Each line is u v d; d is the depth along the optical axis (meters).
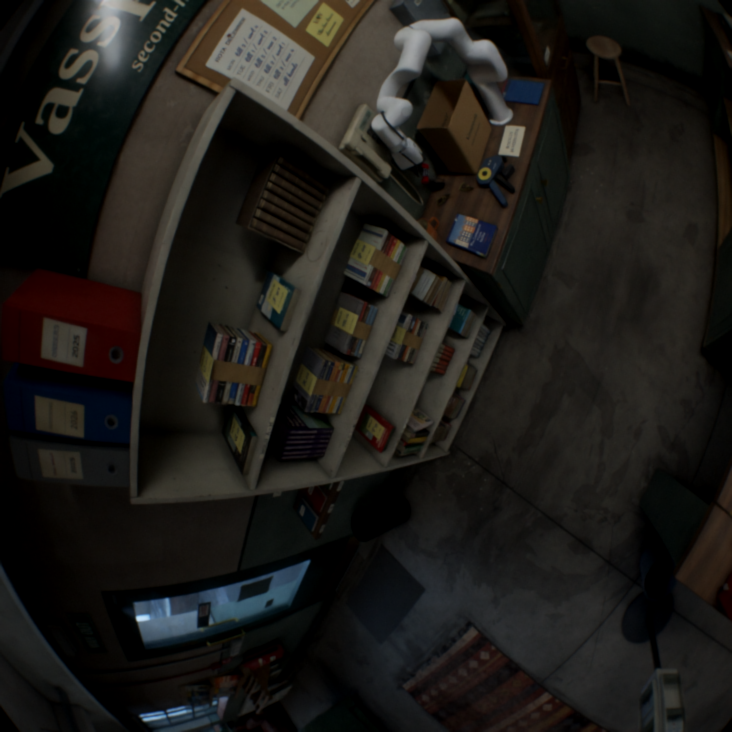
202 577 1.197
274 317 0.775
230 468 0.866
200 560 1.151
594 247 1.442
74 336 0.353
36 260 0.354
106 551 0.745
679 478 0.951
